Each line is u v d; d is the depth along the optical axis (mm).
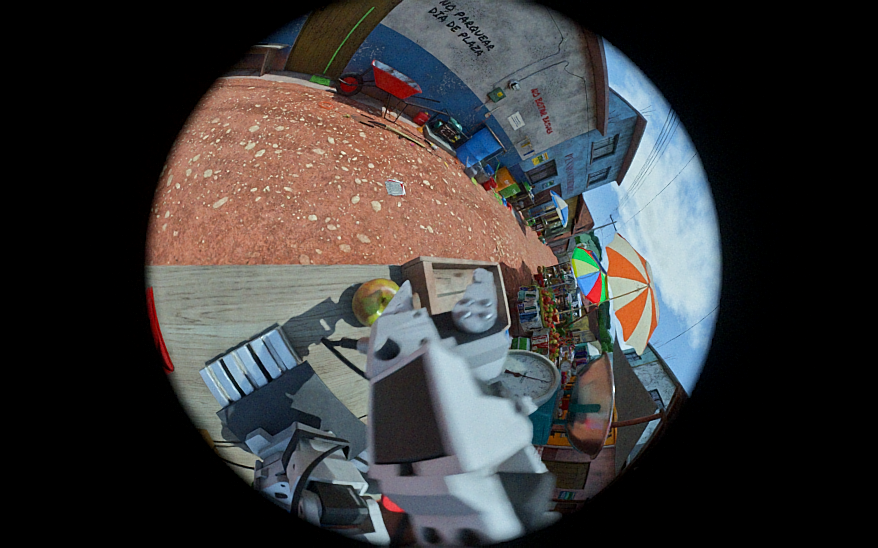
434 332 69
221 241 358
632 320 1600
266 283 142
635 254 1439
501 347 61
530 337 2276
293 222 700
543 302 2061
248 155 444
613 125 1324
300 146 749
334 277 218
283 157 650
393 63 964
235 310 100
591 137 2031
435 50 824
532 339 2167
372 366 53
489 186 3132
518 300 2185
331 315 200
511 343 2219
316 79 738
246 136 391
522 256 3957
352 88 1035
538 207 6431
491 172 3243
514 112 1934
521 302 2308
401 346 63
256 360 89
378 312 189
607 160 2656
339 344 84
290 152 686
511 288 2715
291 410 87
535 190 4934
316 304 188
